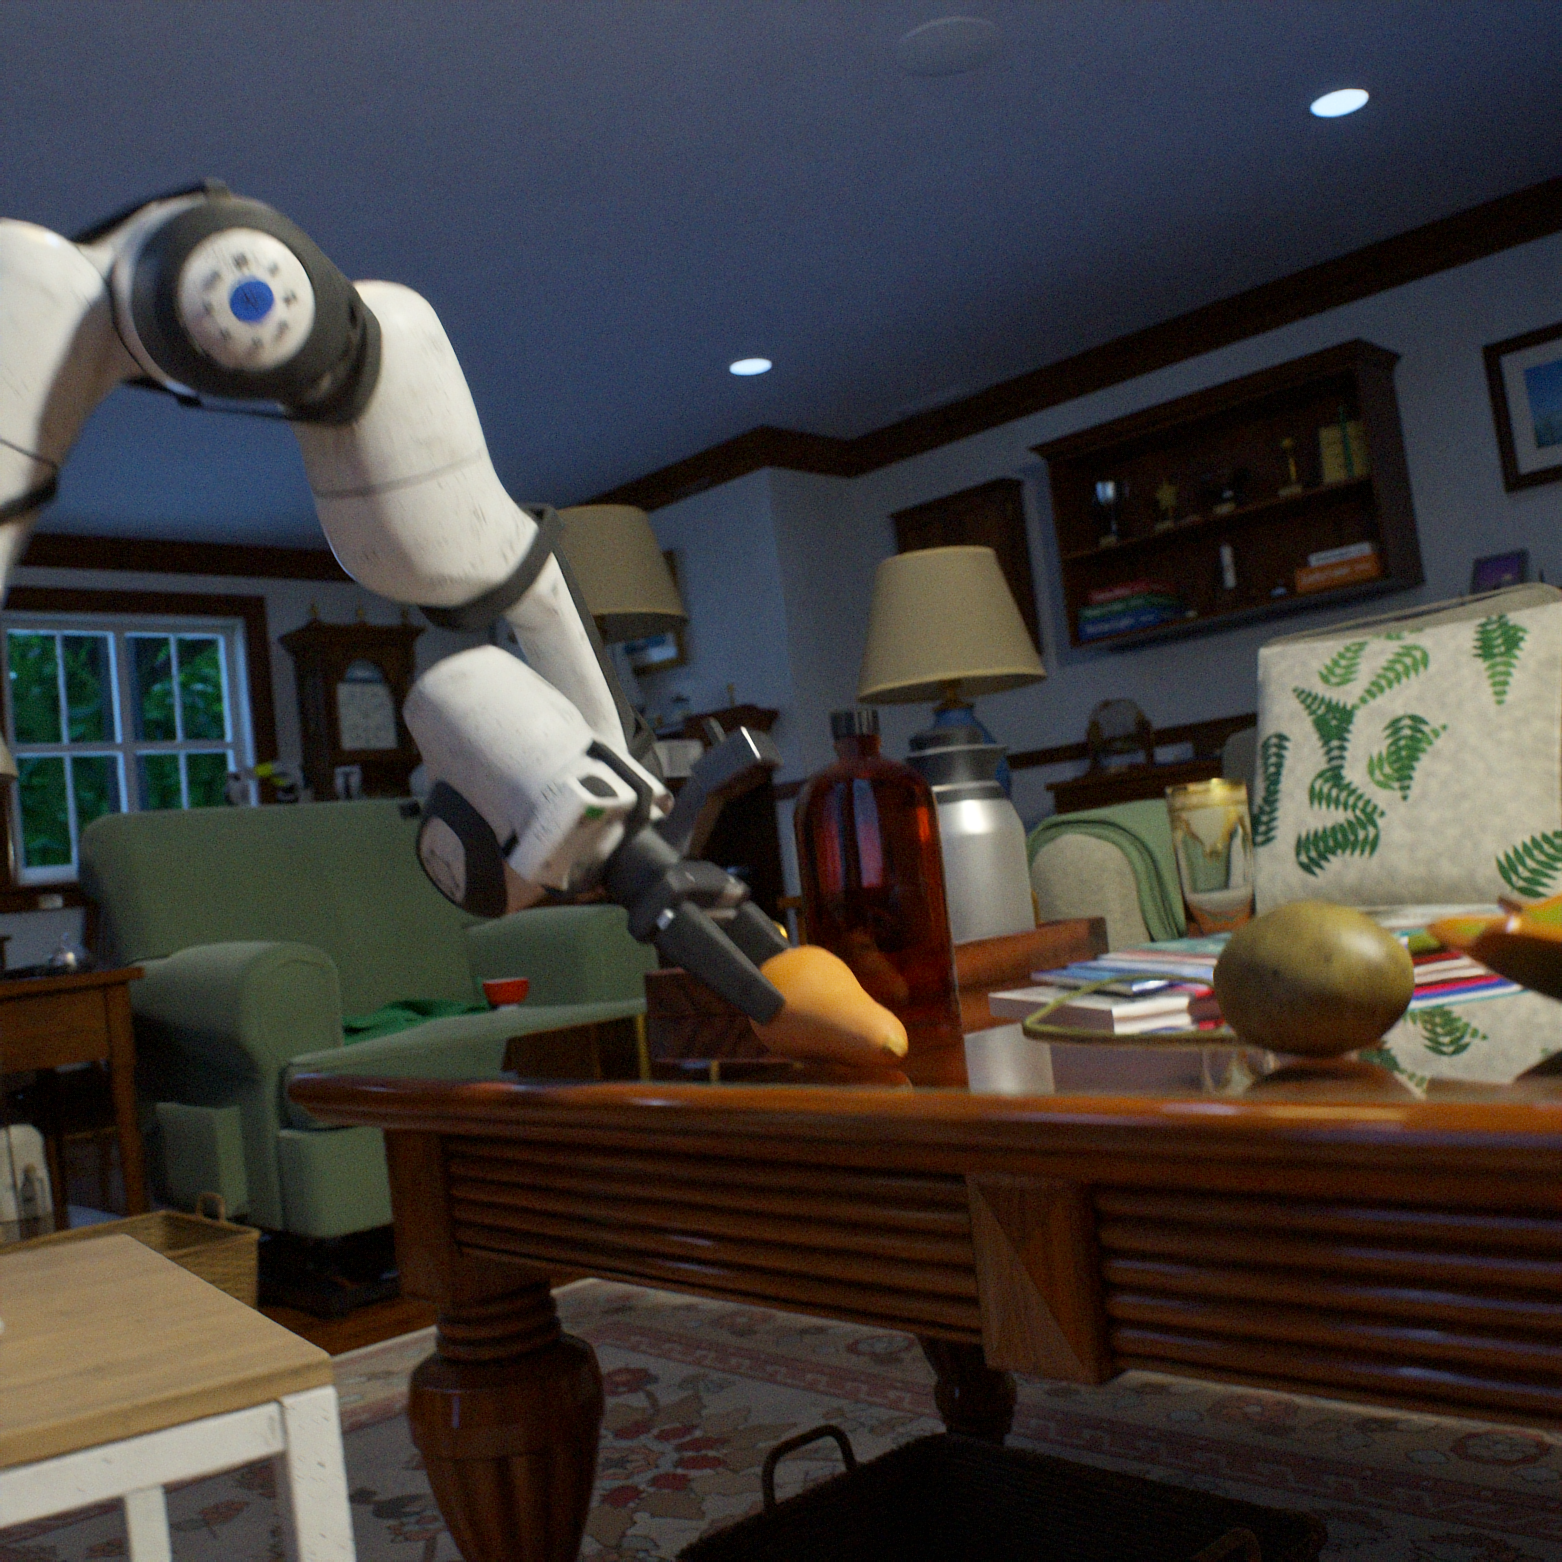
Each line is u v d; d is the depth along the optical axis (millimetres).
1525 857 2014
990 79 3518
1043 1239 723
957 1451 1257
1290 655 2367
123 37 2934
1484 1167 529
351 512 907
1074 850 2301
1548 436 4481
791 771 6182
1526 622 2118
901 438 6284
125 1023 2591
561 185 3829
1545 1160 512
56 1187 2852
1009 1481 1214
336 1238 3138
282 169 3563
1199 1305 679
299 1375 711
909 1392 1819
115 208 3640
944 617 2625
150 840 2973
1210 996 955
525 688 968
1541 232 4473
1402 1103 560
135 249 793
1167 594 5343
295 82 3191
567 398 5492
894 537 6405
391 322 877
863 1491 1214
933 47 3337
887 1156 751
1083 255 4660
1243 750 2725
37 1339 794
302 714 7119
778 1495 1549
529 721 952
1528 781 2037
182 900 2913
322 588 7343
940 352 5436
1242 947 698
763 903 4031
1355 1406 1591
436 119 3425
